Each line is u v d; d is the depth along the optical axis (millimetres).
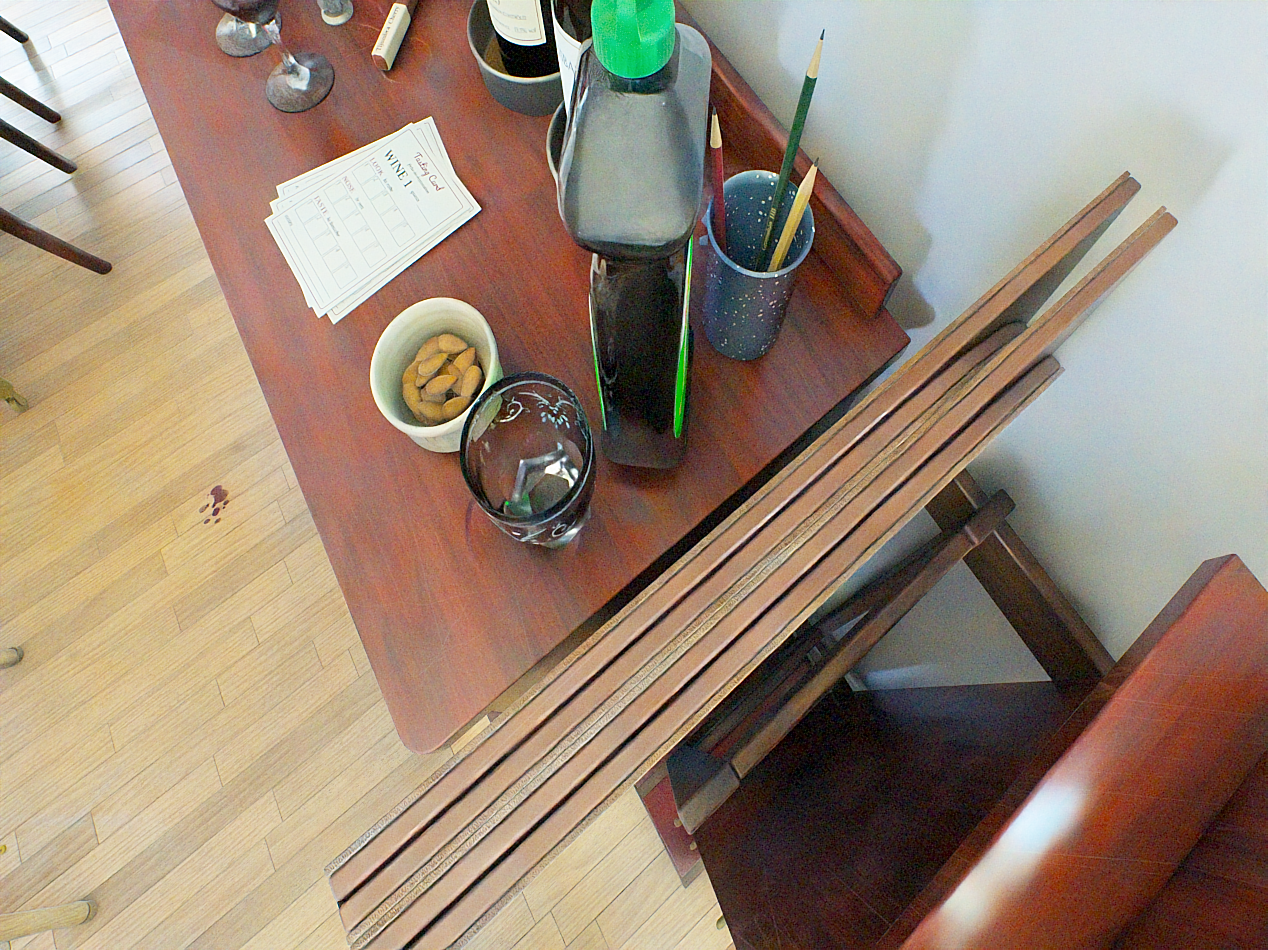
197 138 520
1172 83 276
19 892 1026
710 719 1095
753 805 774
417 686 377
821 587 198
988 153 372
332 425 434
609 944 1008
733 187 390
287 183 504
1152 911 235
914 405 220
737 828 744
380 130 525
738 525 205
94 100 1610
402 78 545
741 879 593
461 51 557
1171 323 324
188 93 537
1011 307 242
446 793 178
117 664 1146
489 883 170
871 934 359
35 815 1063
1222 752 254
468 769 180
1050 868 238
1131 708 257
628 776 180
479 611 392
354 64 550
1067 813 244
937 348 228
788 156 364
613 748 182
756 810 746
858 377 450
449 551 405
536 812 176
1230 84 258
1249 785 248
